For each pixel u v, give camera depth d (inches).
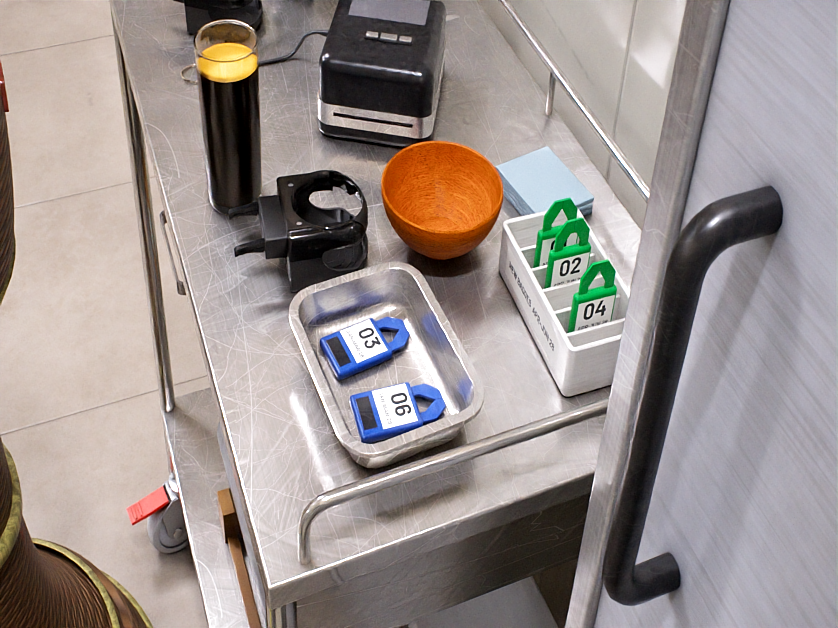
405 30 42.94
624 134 45.39
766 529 21.07
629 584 23.89
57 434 77.94
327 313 35.42
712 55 20.06
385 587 32.83
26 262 90.26
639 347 24.24
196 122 43.51
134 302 87.60
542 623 63.86
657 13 41.50
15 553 48.62
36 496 74.16
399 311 36.21
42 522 72.74
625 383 25.16
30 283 88.55
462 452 29.87
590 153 48.57
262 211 36.96
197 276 37.30
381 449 30.57
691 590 24.29
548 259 35.43
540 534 34.70
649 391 20.62
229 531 58.90
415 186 39.64
